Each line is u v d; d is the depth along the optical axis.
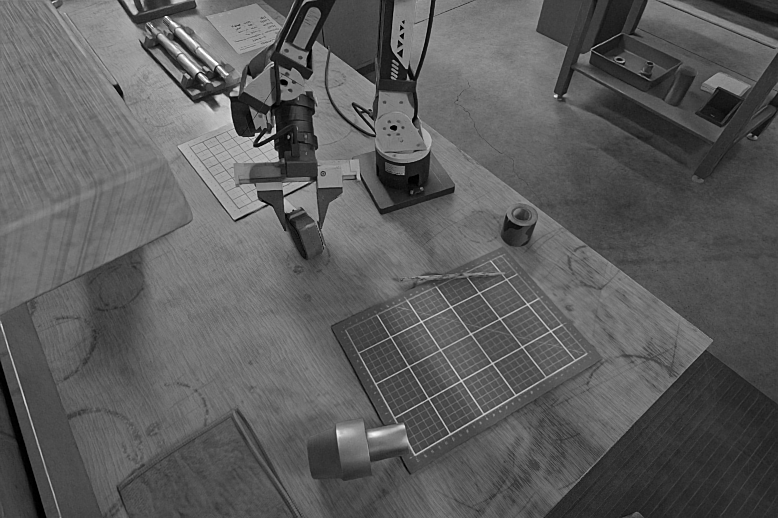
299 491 0.530
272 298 0.687
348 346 0.636
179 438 0.566
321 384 0.607
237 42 1.126
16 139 0.097
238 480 0.533
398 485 0.534
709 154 2.006
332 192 0.704
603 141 2.293
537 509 0.519
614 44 2.395
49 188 0.089
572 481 0.536
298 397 0.597
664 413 1.476
